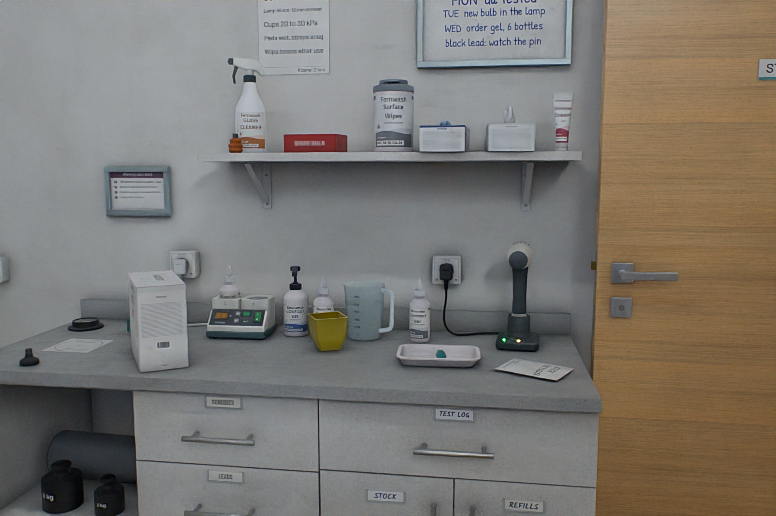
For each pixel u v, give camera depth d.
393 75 1.908
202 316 2.050
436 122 1.906
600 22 1.810
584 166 1.861
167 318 1.553
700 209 1.682
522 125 1.651
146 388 1.512
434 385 1.452
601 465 1.797
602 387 1.771
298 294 1.870
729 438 1.739
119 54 2.021
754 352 1.704
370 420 1.463
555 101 1.720
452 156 1.693
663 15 1.641
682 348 1.729
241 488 1.528
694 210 1.684
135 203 2.062
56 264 2.136
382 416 1.458
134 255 2.093
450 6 1.854
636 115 1.678
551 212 1.889
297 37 1.933
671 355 1.735
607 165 1.702
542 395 1.387
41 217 2.124
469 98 1.885
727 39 1.626
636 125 1.680
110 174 2.063
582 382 1.471
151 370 1.551
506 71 1.861
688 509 1.776
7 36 2.068
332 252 1.997
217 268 2.057
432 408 1.439
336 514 1.501
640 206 1.702
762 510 1.748
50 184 2.106
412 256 1.963
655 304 1.726
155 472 1.556
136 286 1.526
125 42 2.014
